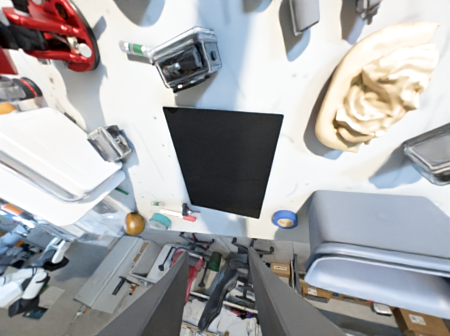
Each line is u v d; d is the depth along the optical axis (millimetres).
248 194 343
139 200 530
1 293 1304
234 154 278
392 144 206
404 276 237
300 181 290
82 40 206
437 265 159
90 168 327
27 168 284
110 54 225
